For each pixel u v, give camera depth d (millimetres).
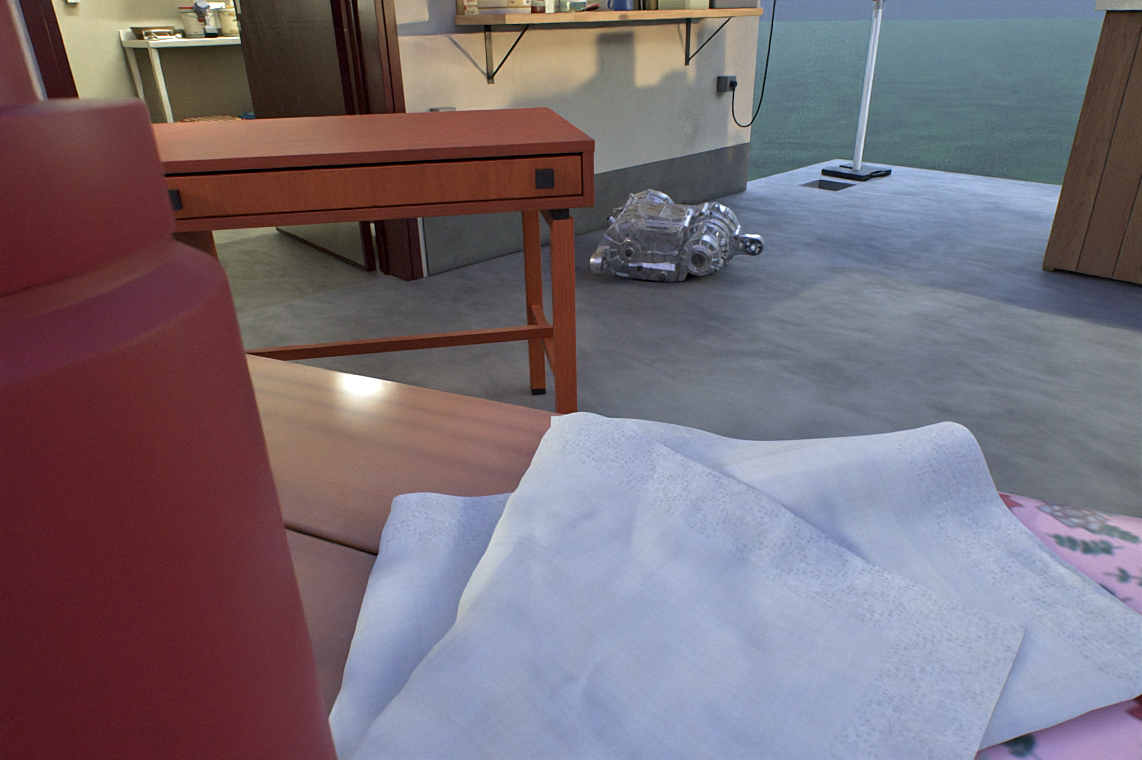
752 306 2701
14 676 55
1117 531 274
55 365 53
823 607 244
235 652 71
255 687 74
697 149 4028
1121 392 2046
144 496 60
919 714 203
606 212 3685
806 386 2121
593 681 202
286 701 80
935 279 2921
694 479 289
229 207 1300
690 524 271
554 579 232
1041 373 2162
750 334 2469
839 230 3592
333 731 196
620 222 2894
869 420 1939
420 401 391
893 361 2257
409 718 182
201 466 65
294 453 347
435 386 2174
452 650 204
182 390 63
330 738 96
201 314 65
